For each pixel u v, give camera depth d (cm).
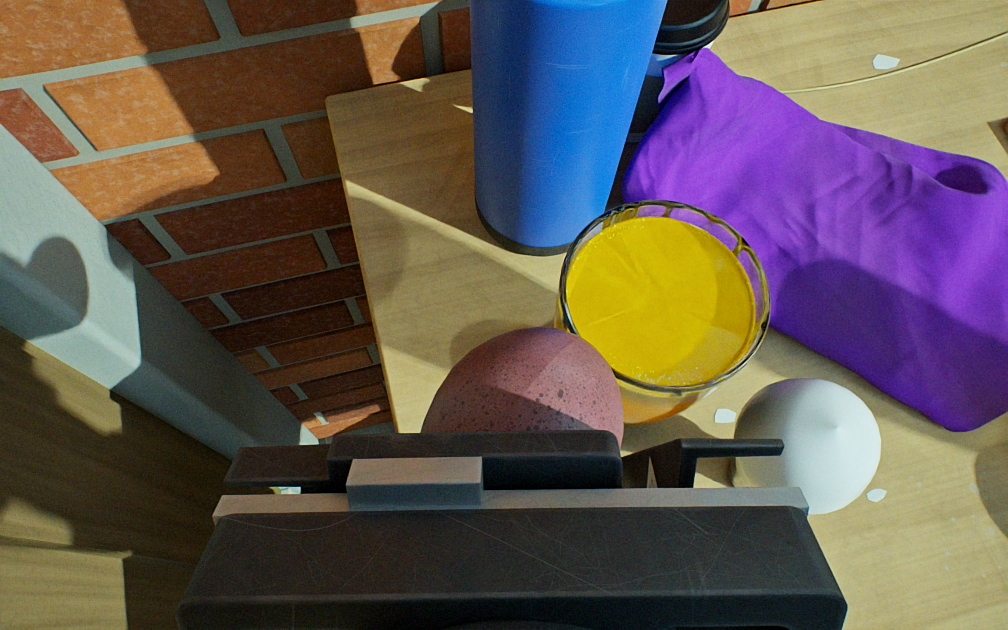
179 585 62.9
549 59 27.4
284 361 88.6
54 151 46.6
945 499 38.3
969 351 41.2
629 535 12.0
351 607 11.1
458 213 43.7
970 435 39.6
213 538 12.2
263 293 71.3
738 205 42.9
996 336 41.6
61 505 45.2
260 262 65.7
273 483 13.4
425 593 11.1
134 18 39.2
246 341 80.2
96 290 50.8
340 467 13.2
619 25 26.1
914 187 42.9
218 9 40.4
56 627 43.8
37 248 44.0
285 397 100.5
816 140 44.5
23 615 41.1
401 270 42.2
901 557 37.2
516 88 29.5
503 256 42.7
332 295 75.5
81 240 50.3
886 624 36.0
